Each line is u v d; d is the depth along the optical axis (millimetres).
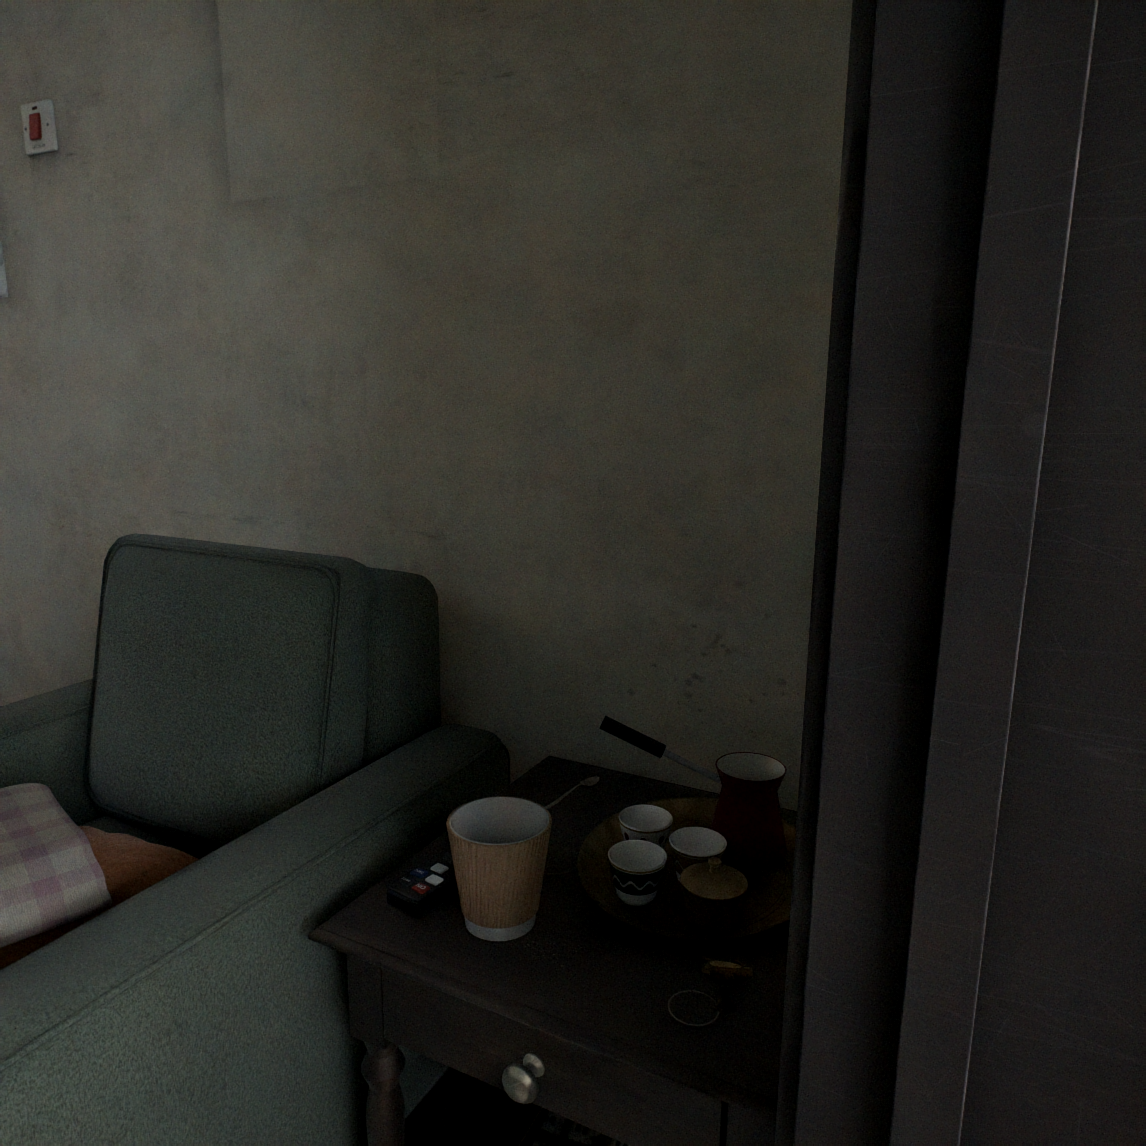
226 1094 840
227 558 1240
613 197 1122
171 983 777
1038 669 339
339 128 1299
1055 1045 362
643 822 1018
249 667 1177
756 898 918
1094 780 337
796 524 1089
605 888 934
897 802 374
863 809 382
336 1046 984
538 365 1217
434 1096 1367
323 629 1150
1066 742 339
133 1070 742
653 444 1158
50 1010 701
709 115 1048
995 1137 381
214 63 1387
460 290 1253
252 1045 865
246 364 1473
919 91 322
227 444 1529
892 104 327
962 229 324
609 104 1102
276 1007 887
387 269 1305
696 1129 717
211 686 1200
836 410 362
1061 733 339
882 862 382
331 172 1320
